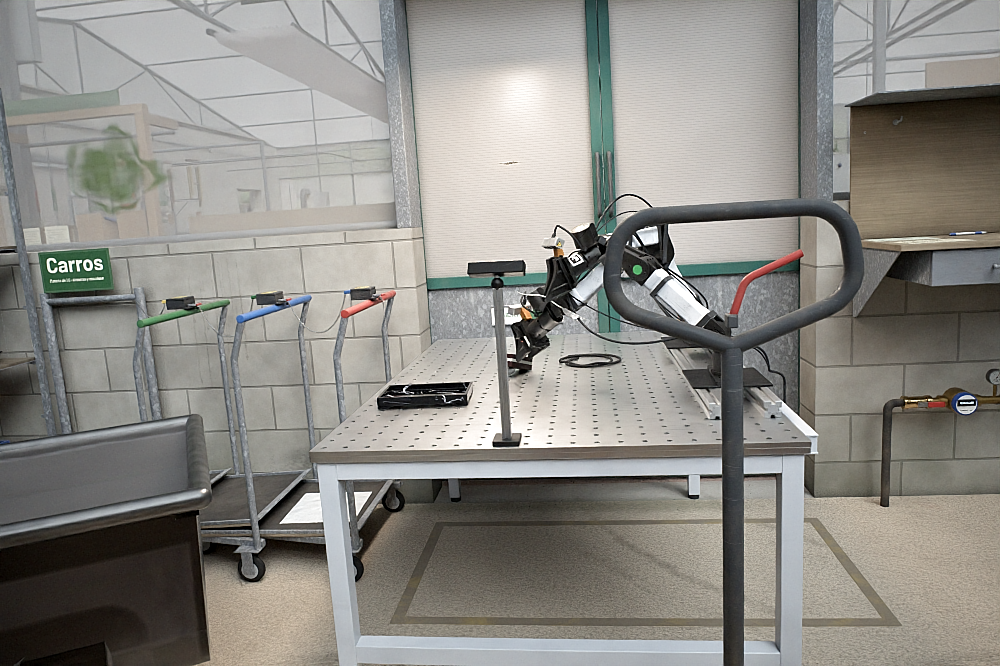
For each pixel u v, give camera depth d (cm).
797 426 152.6
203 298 298.5
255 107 292.7
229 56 290.4
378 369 294.3
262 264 292.9
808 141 269.2
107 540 149.4
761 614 203.4
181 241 306.1
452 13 290.8
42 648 147.6
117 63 296.5
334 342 294.7
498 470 152.2
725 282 295.3
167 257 297.4
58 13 296.2
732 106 283.8
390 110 276.4
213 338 300.9
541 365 231.5
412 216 285.9
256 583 240.7
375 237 285.3
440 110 297.8
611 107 287.5
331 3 282.2
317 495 275.8
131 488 210.7
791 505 145.4
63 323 308.3
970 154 253.0
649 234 208.7
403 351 291.7
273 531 243.2
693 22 280.4
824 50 254.3
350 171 292.3
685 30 281.2
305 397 289.5
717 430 152.6
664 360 227.1
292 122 291.9
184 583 158.1
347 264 288.6
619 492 300.0
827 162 260.4
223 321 288.6
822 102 257.3
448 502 301.1
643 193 293.5
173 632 159.0
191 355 303.4
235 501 266.4
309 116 290.6
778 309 294.5
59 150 306.2
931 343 266.4
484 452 150.7
